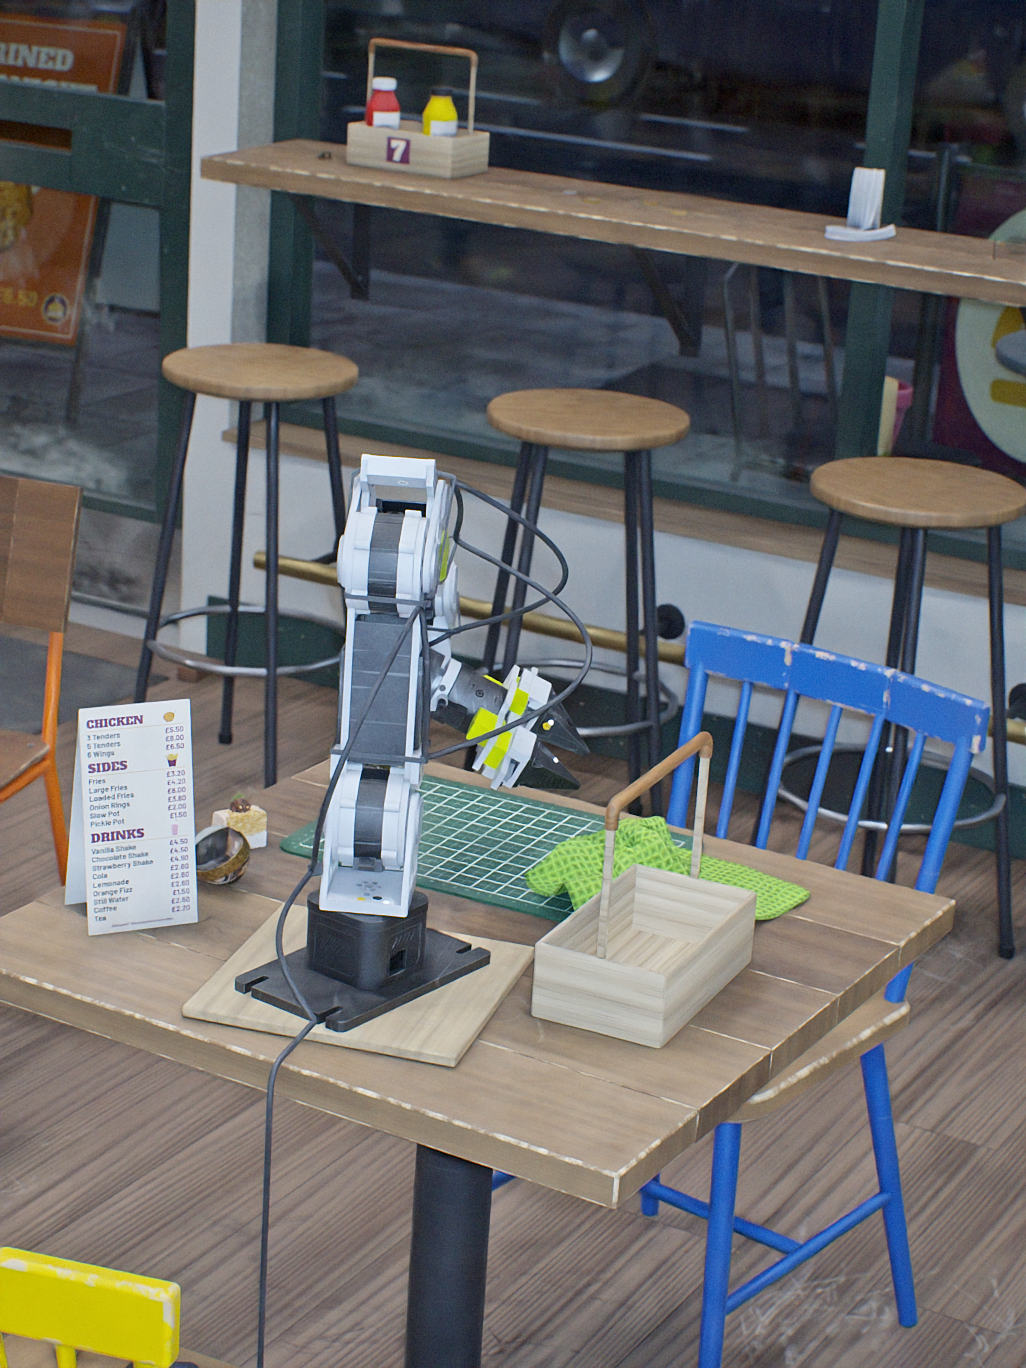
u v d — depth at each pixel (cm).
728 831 504.0
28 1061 404.3
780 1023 254.9
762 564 511.9
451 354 858.6
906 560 453.0
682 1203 337.5
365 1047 244.4
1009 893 455.4
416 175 504.2
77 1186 371.6
